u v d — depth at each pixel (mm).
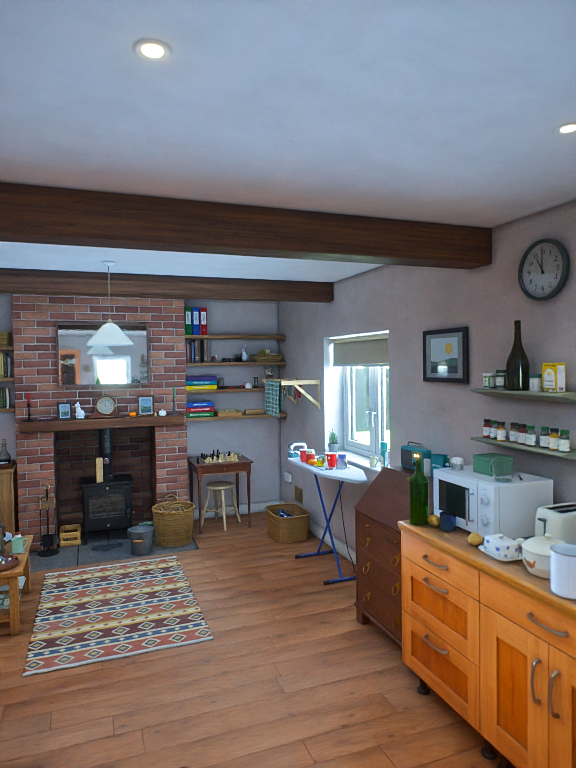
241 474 6309
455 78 1425
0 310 5385
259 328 6346
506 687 2172
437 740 2494
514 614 2110
